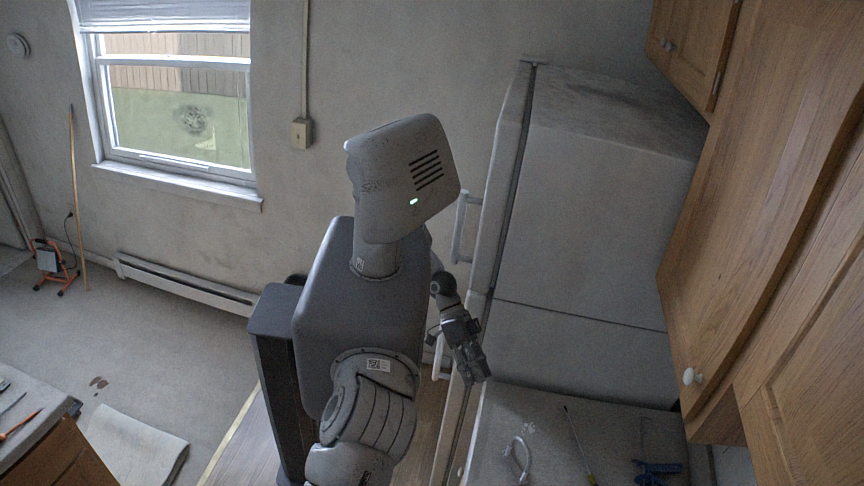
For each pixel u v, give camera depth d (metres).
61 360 2.146
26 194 2.685
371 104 1.894
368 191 0.557
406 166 0.576
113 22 1.936
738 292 0.631
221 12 1.817
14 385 1.053
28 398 1.030
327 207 2.201
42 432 0.979
